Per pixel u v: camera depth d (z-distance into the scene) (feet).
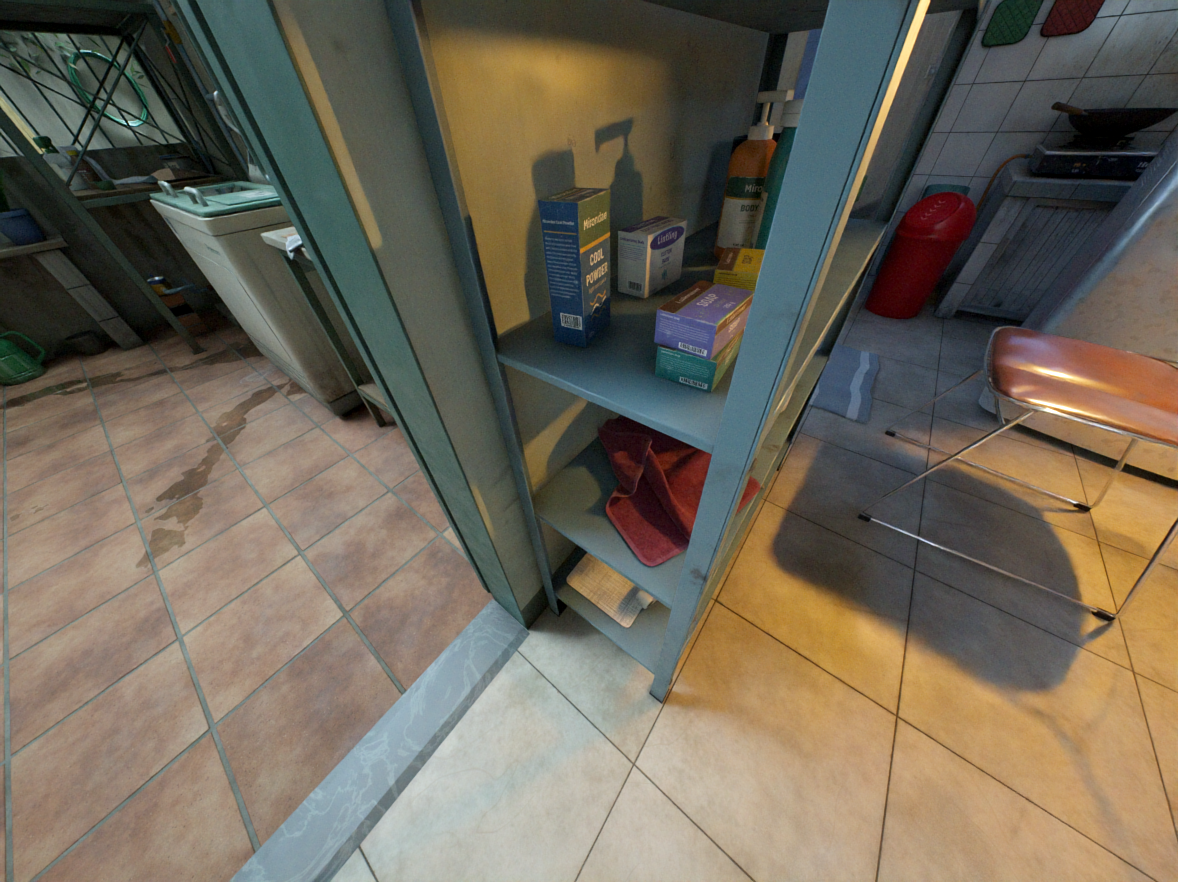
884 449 4.352
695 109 2.101
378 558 3.579
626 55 1.545
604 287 1.394
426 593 3.294
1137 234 3.262
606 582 2.822
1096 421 2.348
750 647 2.852
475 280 1.218
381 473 4.437
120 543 3.845
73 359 7.117
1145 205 3.212
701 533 1.211
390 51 0.928
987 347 3.171
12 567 3.683
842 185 0.535
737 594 3.161
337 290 1.433
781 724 2.492
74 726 2.659
